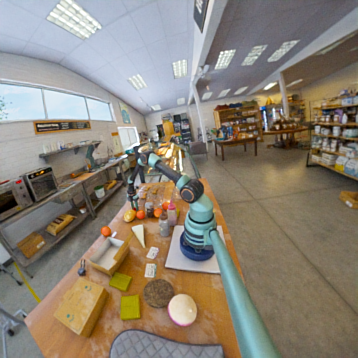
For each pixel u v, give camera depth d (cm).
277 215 83.9
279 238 60.5
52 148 215.2
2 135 141.7
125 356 9.7
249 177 194.5
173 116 840.3
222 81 412.4
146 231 62.4
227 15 113.9
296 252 39.5
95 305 22.4
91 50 231.9
